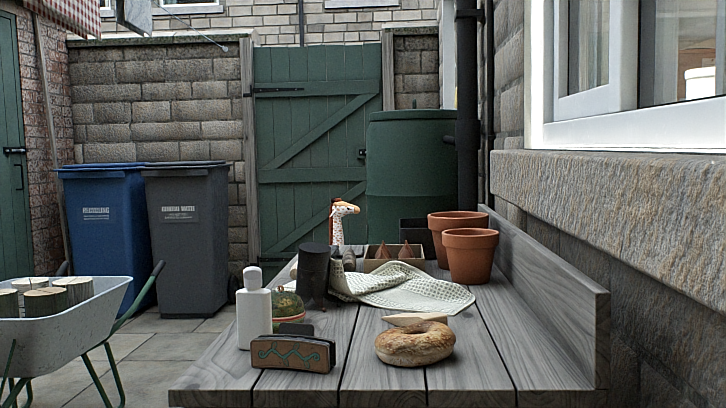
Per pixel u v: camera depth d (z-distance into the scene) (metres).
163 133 4.458
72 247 4.027
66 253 4.160
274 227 4.440
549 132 1.293
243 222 4.485
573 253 1.010
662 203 0.502
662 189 0.501
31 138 3.987
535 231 1.291
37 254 4.030
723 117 0.596
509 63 1.552
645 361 0.724
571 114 1.197
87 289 2.472
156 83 4.432
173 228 3.965
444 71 3.936
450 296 0.986
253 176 4.377
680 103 0.691
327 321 0.896
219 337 0.832
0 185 3.684
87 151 4.508
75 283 2.439
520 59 1.413
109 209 3.974
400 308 0.946
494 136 1.824
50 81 4.222
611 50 0.907
